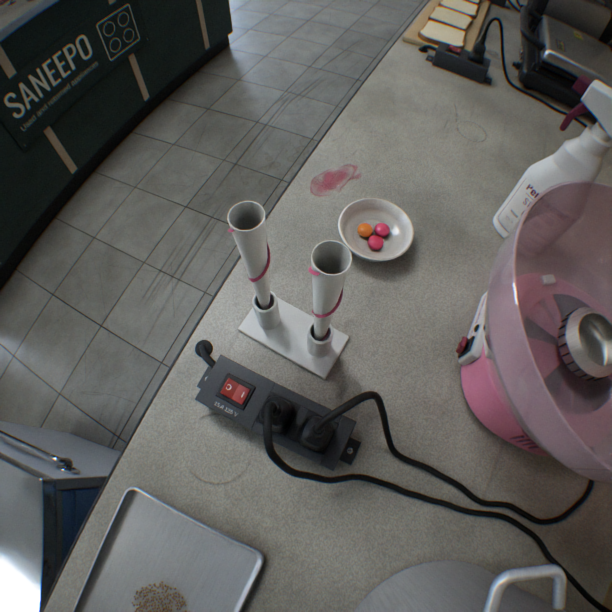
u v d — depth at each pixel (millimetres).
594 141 303
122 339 1371
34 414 1242
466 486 370
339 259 255
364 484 374
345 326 444
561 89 606
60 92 1261
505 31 781
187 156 1745
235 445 390
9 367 1312
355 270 473
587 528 341
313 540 351
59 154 1434
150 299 1438
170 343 1368
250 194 1642
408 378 420
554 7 667
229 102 1917
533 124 610
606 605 297
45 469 559
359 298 458
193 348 432
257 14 2399
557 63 572
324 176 534
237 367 384
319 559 342
